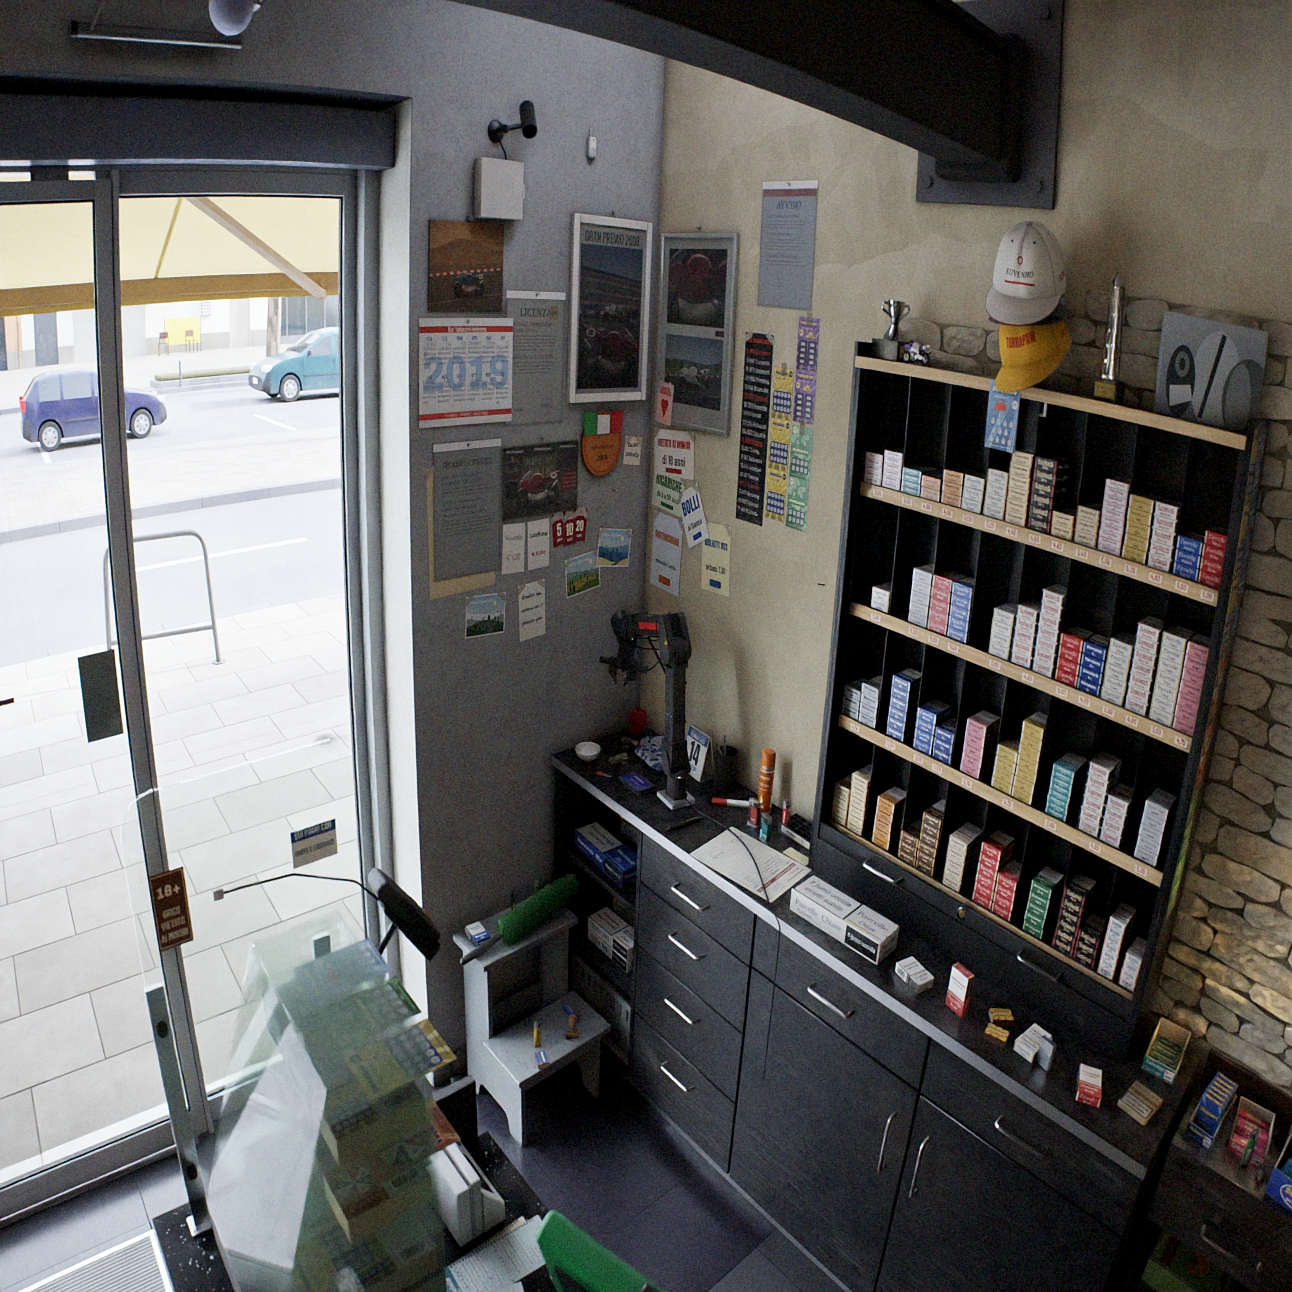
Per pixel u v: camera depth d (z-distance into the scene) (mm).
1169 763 1780
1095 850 1838
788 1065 2347
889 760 2396
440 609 2624
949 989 1979
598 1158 2779
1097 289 1779
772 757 2698
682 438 2908
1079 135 1741
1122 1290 1760
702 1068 2645
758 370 2612
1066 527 1816
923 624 2150
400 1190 1018
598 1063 2981
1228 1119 1664
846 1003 2154
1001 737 2035
